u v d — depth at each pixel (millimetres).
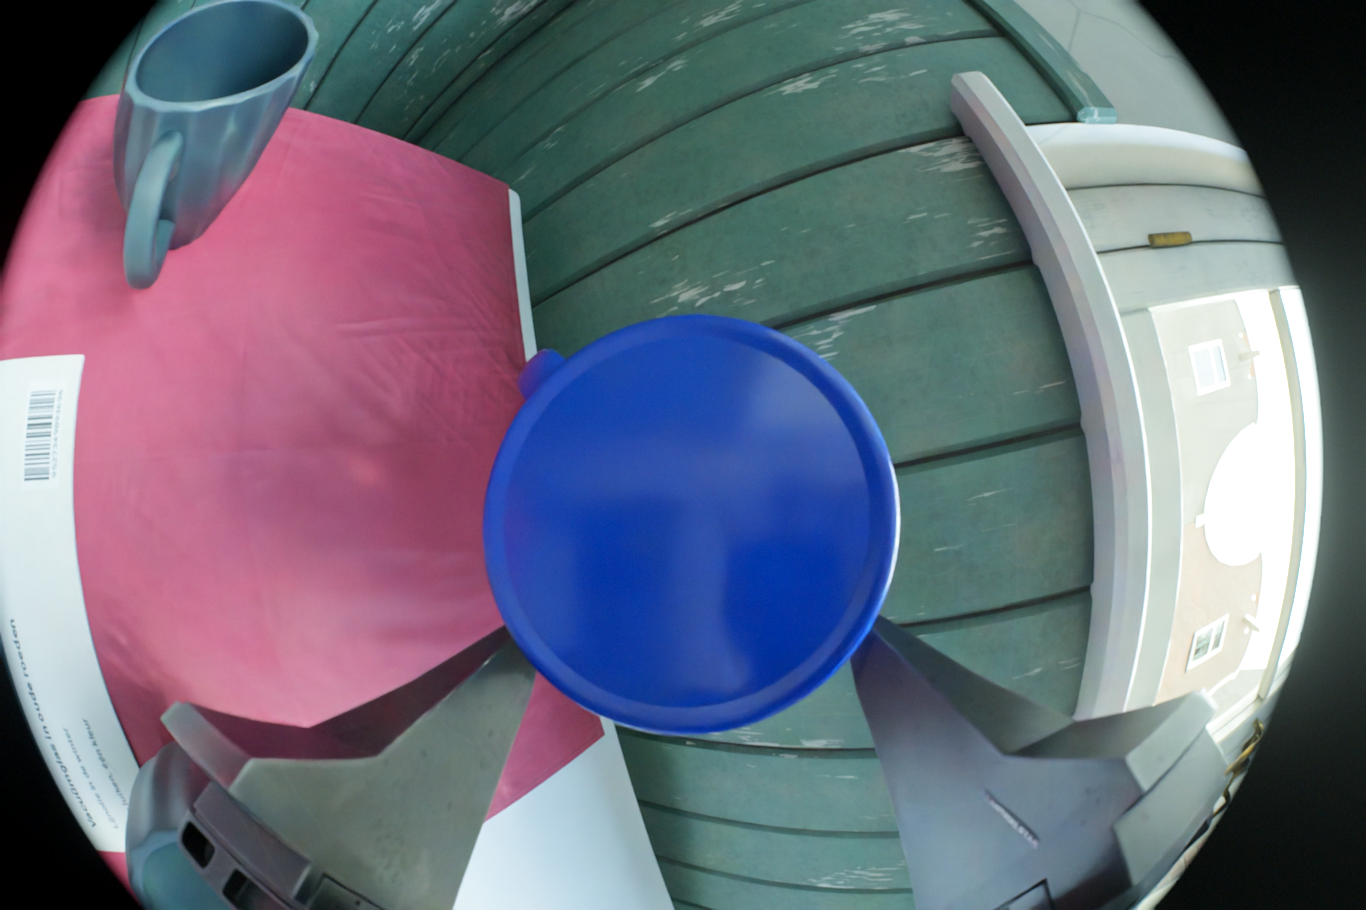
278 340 143
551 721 237
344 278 175
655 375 82
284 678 118
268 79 68
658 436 79
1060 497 151
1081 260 109
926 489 196
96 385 56
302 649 130
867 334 208
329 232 165
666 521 75
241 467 123
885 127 179
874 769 207
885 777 60
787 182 225
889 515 63
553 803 216
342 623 151
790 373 74
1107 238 156
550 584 78
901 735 58
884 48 164
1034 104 113
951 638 187
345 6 178
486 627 218
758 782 254
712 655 66
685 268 265
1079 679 134
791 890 234
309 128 142
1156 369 147
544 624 76
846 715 221
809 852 229
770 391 75
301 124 136
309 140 144
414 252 216
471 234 257
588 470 81
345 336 175
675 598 71
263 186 125
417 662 177
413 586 187
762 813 252
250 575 119
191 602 91
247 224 121
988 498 176
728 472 74
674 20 245
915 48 149
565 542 79
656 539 75
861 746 214
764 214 232
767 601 66
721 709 63
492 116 382
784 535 68
